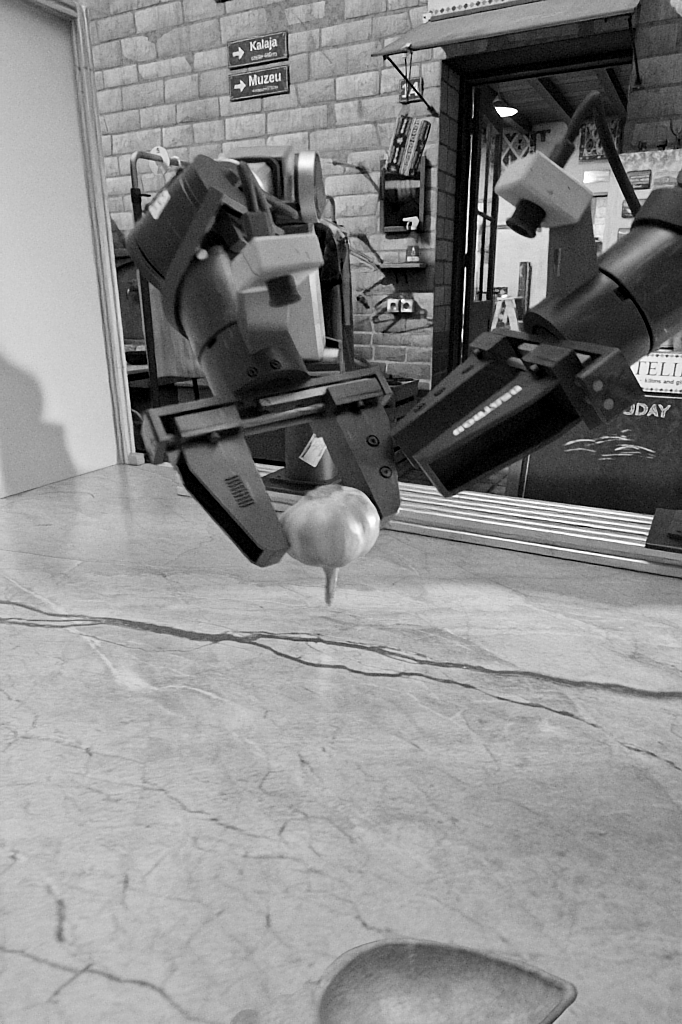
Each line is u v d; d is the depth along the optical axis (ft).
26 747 1.460
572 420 1.043
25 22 2.985
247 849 1.189
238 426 1.204
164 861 1.165
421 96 11.576
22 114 3.033
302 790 1.327
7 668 1.766
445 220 12.970
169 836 1.218
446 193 12.838
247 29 13.164
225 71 13.616
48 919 1.060
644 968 0.975
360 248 13.389
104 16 14.509
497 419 1.040
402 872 1.139
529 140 26.485
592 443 6.348
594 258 1.115
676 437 5.992
